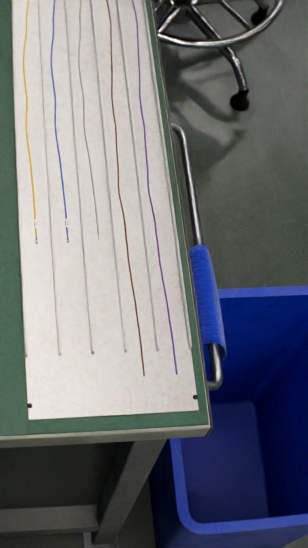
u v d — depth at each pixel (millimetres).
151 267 1073
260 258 2030
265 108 2221
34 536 1699
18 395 986
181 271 1065
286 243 2056
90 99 1171
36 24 1217
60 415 980
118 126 1157
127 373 1011
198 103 2201
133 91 1185
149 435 999
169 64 2245
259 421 1841
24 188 1099
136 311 1043
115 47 1215
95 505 1541
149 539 1724
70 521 1523
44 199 1096
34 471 1756
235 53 2131
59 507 1532
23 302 1023
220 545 1537
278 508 1729
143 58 1212
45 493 1739
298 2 2402
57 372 1001
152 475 1701
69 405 986
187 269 1080
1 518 1511
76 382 999
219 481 1788
